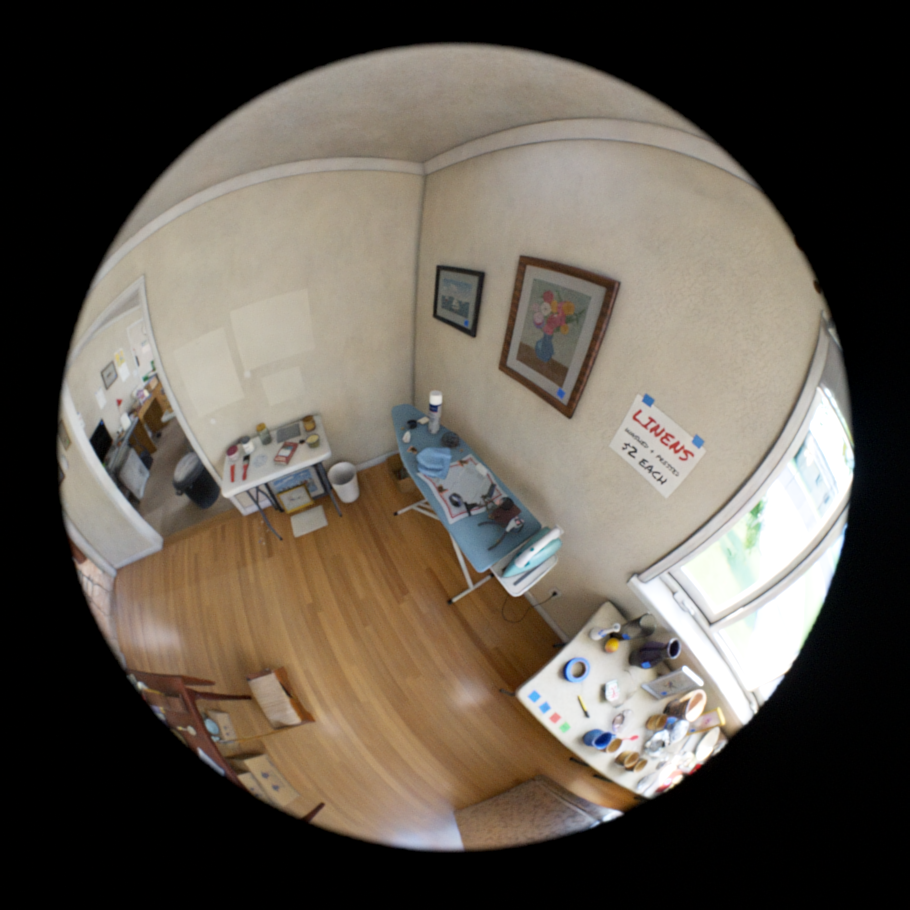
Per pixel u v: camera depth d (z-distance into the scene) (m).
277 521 1.685
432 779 0.464
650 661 0.489
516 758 0.599
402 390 1.958
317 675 0.926
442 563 1.675
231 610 1.026
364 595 1.419
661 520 0.613
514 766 0.544
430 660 1.154
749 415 0.293
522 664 1.151
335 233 0.923
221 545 1.365
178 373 0.757
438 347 1.478
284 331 1.131
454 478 1.141
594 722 0.421
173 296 0.489
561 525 1.060
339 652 1.089
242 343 0.991
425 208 1.035
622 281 0.495
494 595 1.523
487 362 1.150
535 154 0.417
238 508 1.558
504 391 1.121
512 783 0.417
